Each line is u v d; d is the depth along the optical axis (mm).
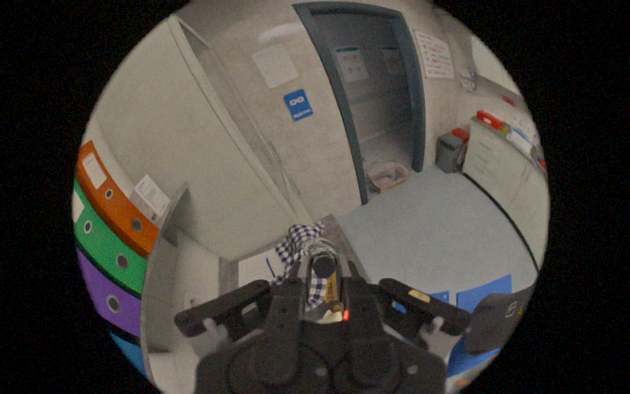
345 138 1135
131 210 143
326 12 386
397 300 56
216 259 629
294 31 474
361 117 2313
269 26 404
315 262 94
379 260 1264
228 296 60
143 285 112
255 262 627
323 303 436
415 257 1125
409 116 2490
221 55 457
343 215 1756
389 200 1640
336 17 904
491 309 106
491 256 646
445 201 1297
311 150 1124
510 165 450
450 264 904
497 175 701
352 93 1974
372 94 2029
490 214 862
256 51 524
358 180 1451
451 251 967
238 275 625
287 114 889
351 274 93
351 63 1575
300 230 582
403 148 2147
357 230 1562
